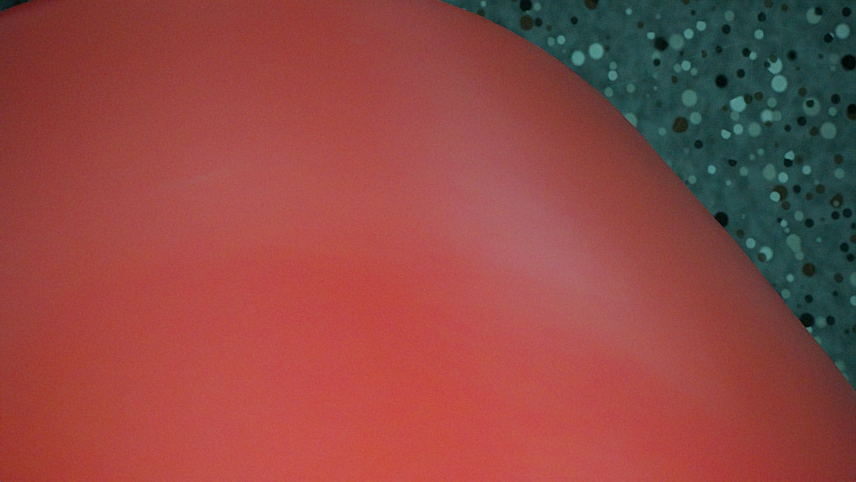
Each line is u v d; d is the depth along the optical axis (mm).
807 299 296
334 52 160
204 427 118
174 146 146
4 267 136
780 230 296
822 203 293
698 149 300
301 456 115
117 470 116
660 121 302
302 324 126
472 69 165
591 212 148
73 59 161
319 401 120
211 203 139
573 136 161
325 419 118
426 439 118
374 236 136
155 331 126
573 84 176
